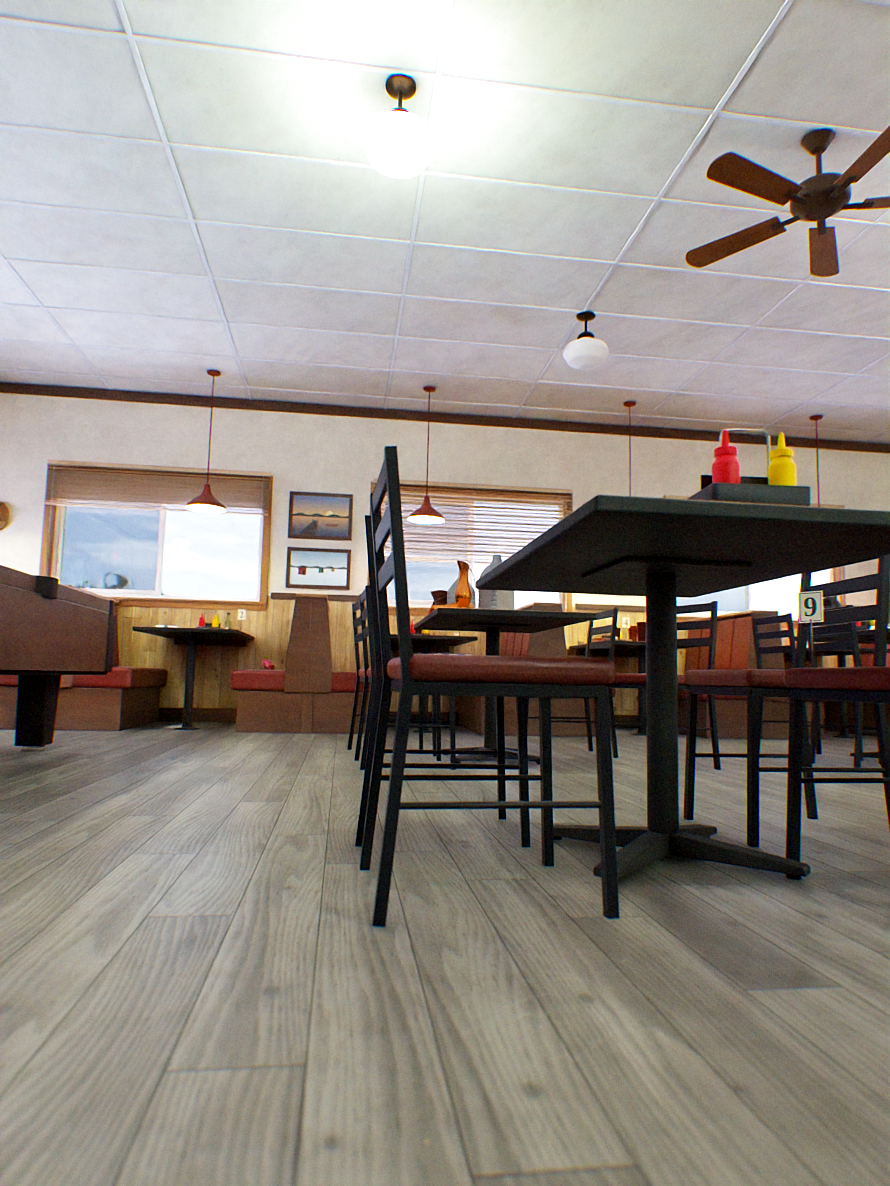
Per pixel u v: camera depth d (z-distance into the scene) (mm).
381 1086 790
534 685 1398
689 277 4633
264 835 2003
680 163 3610
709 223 4085
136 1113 732
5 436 6545
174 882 1537
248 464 6809
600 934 1279
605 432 7294
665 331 5353
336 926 1290
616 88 3170
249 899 1433
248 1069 818
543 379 6257
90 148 3606
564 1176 653
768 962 1168
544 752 1759
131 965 1099
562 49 2980
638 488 7302
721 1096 785
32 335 5645
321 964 1119
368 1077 807
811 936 1293
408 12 2830
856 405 6671
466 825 2201
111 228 4255
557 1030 925
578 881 1614
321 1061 838
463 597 3653
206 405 6792
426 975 1087
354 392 6637
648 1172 661
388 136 3021
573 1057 860
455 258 4481
